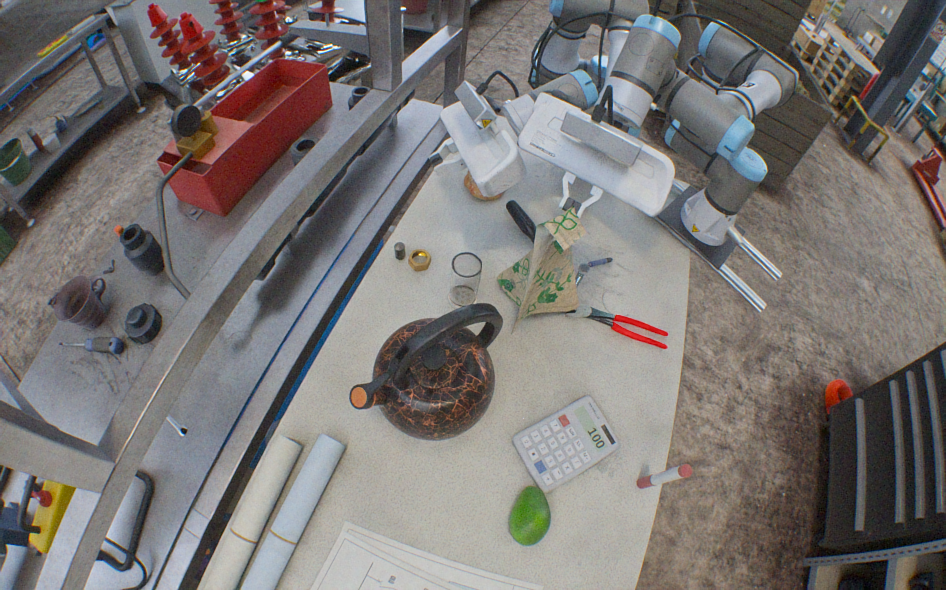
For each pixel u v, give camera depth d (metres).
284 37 0.845
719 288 1.912
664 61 0.406
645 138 2.531
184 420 0.582
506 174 0.543
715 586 1.171
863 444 1.130
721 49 0.517
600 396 0.643
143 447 0.347
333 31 0.573
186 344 0.388
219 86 0.732
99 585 0.406
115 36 3.471
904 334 1.869
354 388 0.483
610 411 0.630
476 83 2.699
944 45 4.178
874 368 1.714
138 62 2.362
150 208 0.816
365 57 1.739
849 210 2.488
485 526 0.530
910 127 4.444
